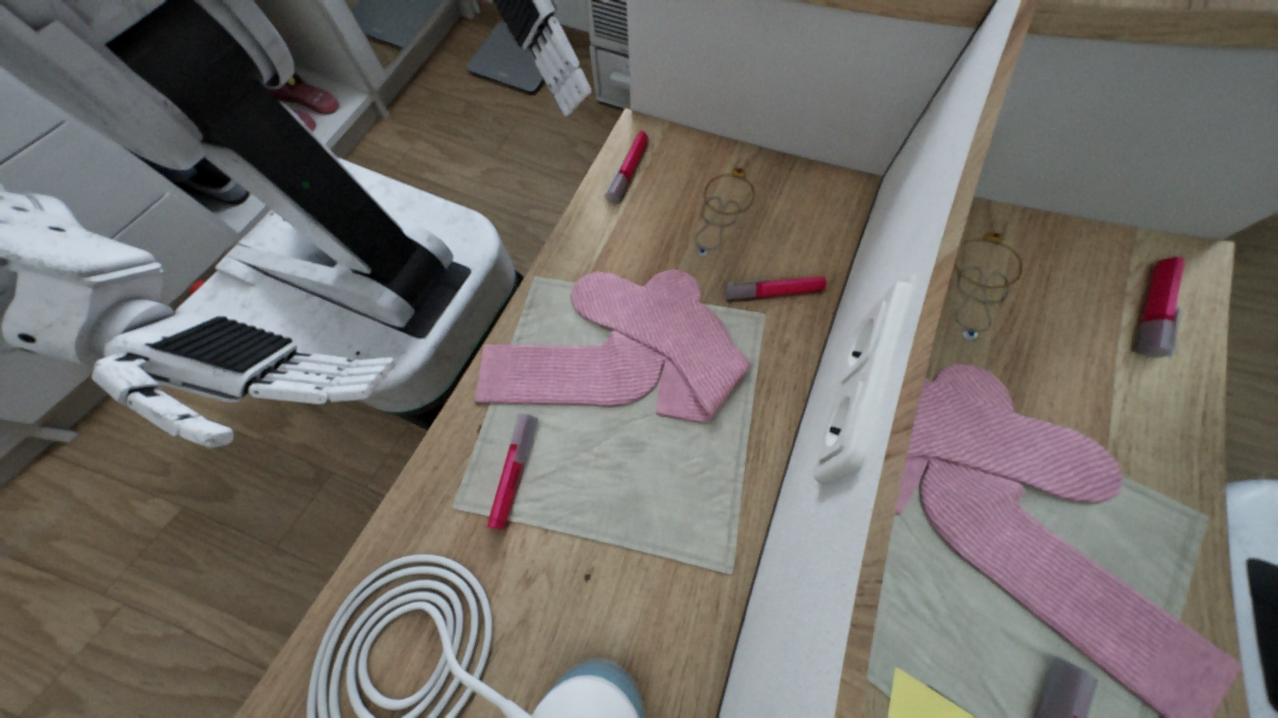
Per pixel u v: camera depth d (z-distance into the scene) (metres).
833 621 0.271
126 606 1.234
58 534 1.307
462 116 1.856
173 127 0.646
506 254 1.225
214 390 0.433
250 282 1.118
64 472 1.368
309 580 1.229
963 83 0.481
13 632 1.231
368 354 1.043
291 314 1.089
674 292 0.629
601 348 0.600
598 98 1.833
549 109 1.857
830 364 0.527
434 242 1.027
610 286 0.636
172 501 1.323
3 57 0.611
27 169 1.151
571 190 1.698
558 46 0.624
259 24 0.689
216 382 0.422
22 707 1.175
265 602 1.216
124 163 1.263
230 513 1.303
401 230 0.962
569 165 1.744
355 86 1.773
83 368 1.340
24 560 1.289
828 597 0.290
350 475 1.325
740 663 0.441
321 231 0.845
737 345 0.597
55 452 1.390
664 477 0.536
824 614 0.287
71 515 1.324
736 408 0.565
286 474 1.335
